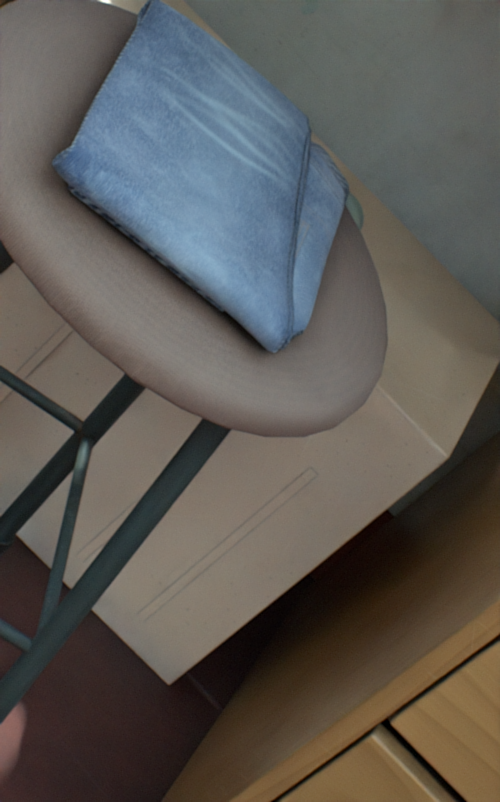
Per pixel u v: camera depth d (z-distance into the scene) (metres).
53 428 1.663
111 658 1.698
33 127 1.224
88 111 1.224
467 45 1.717
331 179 1.384
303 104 1.785
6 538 1.652
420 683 1.355
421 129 1.756
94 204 1.199
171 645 1.706
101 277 1.183
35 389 1.556
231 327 1.229
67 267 1.173
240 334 1.231
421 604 1.481
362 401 1.302
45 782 1.562
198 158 1.274
